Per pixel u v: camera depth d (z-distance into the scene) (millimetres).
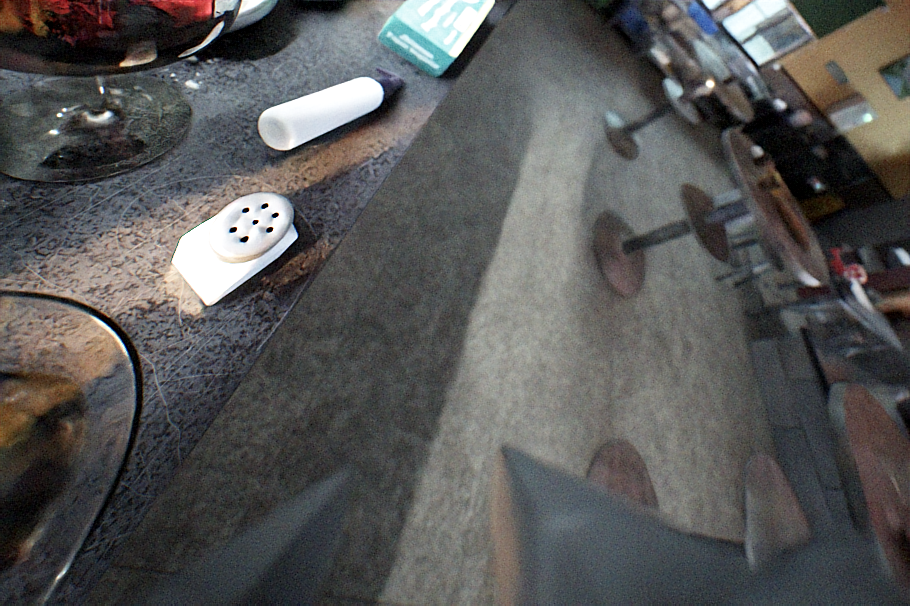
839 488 1697
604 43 3749
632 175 2565
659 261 2189
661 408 1566
